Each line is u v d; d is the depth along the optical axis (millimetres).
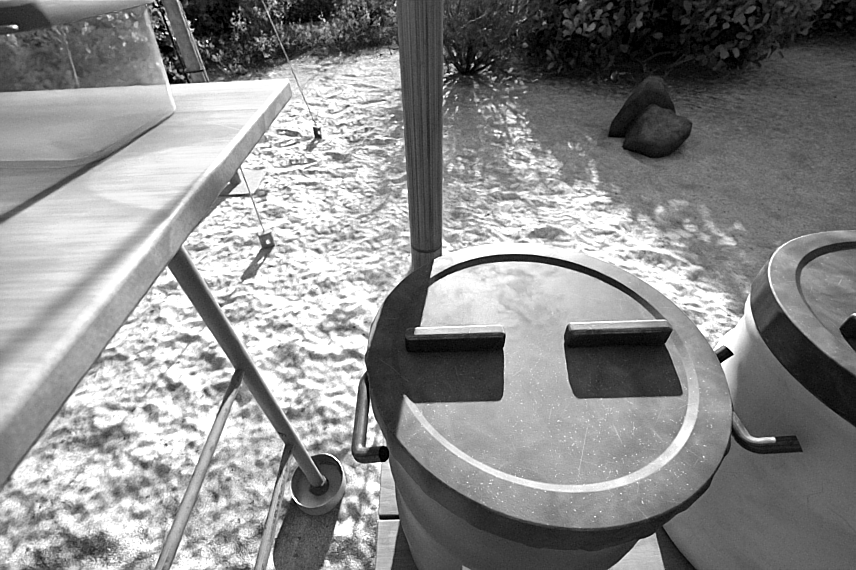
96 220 200
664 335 375
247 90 365
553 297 441
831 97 2487
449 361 381
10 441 120
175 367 1110
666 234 1481
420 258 576
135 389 1061
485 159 2029
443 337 377
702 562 592
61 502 850
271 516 616
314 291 1325
